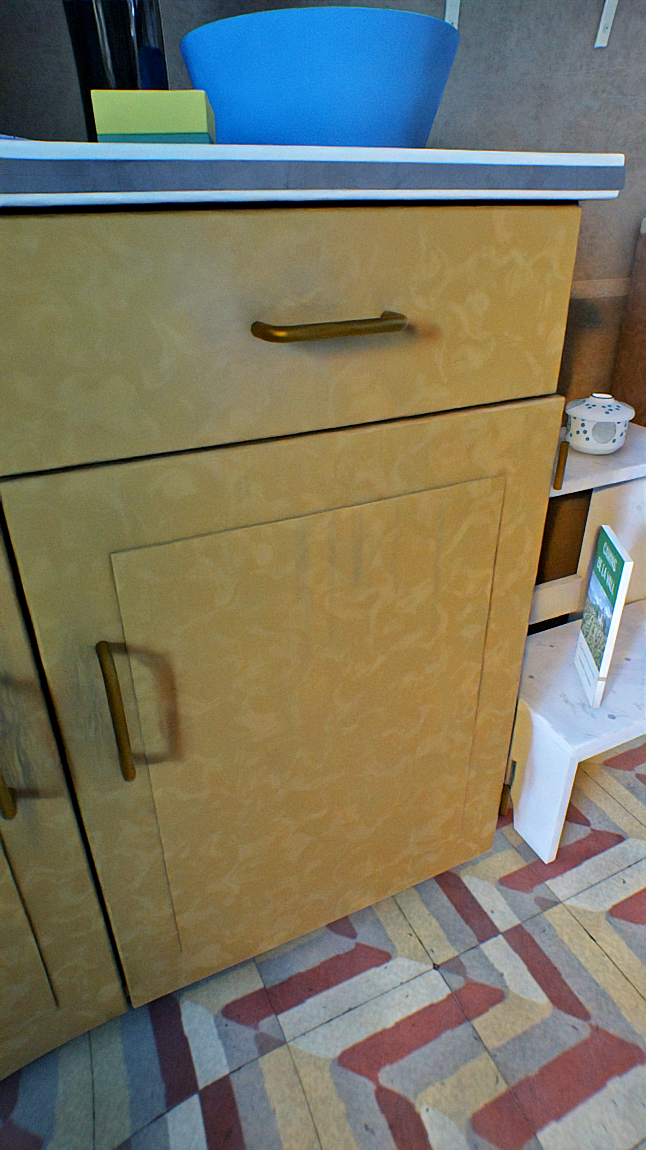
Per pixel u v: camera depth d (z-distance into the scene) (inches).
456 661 26.26
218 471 18.66
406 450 21.09
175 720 21.58
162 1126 26.47
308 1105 26.78
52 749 20.19
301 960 31.95
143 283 15.85
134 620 19.41
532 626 53.20
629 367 43.65
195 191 15.20
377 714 25.60
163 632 20.00
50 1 25.48
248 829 25.22
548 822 35.42
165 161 14.65
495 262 19.62
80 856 22.43
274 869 26.87
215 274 16.45
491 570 24.92
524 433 22.88
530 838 37.27
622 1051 28.50
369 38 18.74
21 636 18.26
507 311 20.51
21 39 25.49
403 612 23.91
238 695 22.27
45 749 20.09
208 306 16.70
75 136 27.21
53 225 14.57
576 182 19.23
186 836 23.99
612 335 43.96
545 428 23.20
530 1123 26.47
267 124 20.35
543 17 33.40
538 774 35.39
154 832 23.39
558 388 43.89
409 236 18.16
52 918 23.08
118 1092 27.40
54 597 18.19
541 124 35.61
